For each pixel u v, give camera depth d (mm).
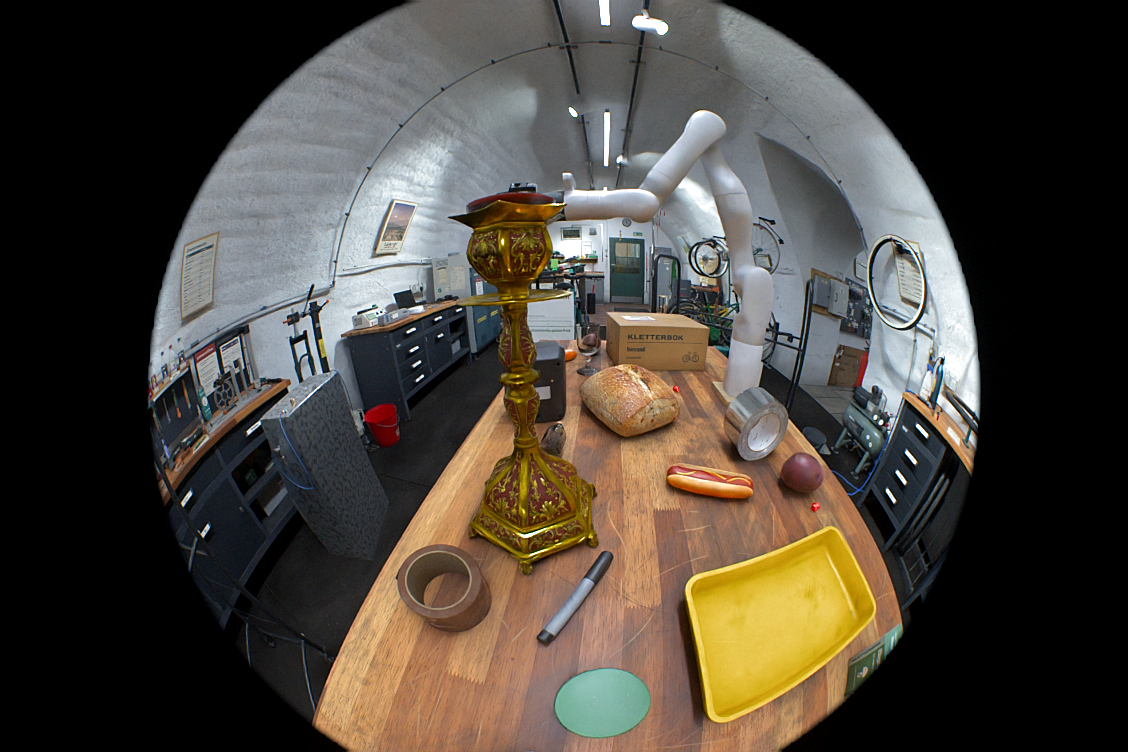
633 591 250
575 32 575
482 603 215
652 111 1688
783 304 2860
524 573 276
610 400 527
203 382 456
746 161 1717
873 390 1073
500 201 162
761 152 1380
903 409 617
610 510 370
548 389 558
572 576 275
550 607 237
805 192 1501
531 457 303
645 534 325
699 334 795
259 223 606
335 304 1844
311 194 922
